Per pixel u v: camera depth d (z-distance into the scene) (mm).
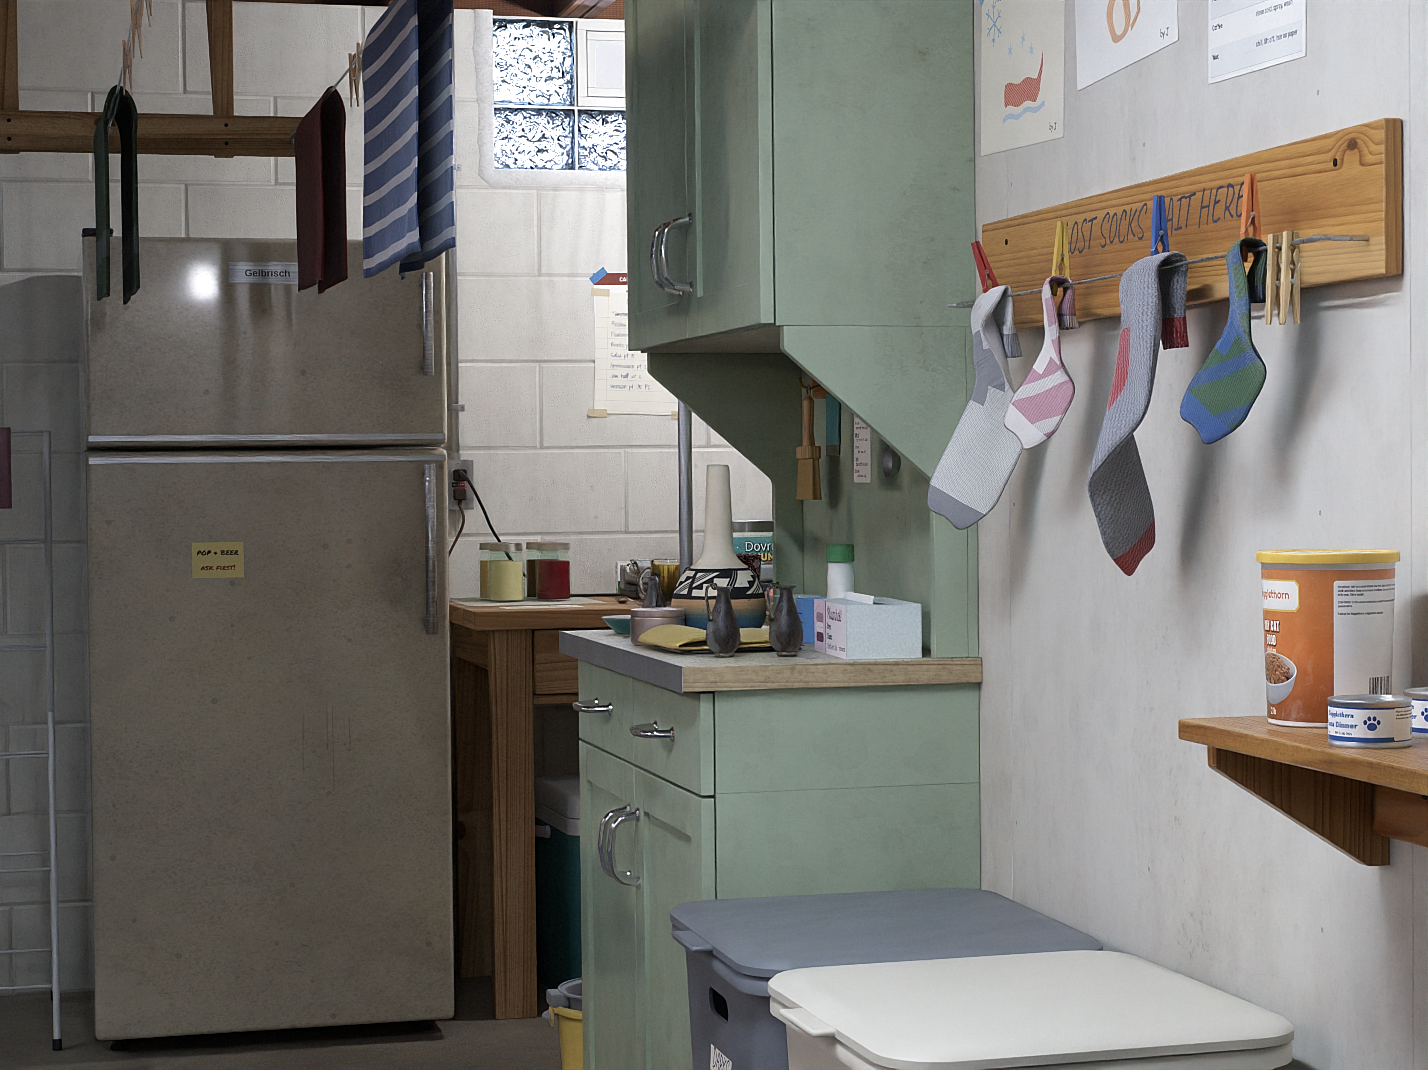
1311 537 2535
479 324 6066
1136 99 2918
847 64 3370
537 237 6100
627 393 6155
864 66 3376
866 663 3381
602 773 3923
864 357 3384
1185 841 2825
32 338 5814
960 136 3411
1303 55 2532
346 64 5976
